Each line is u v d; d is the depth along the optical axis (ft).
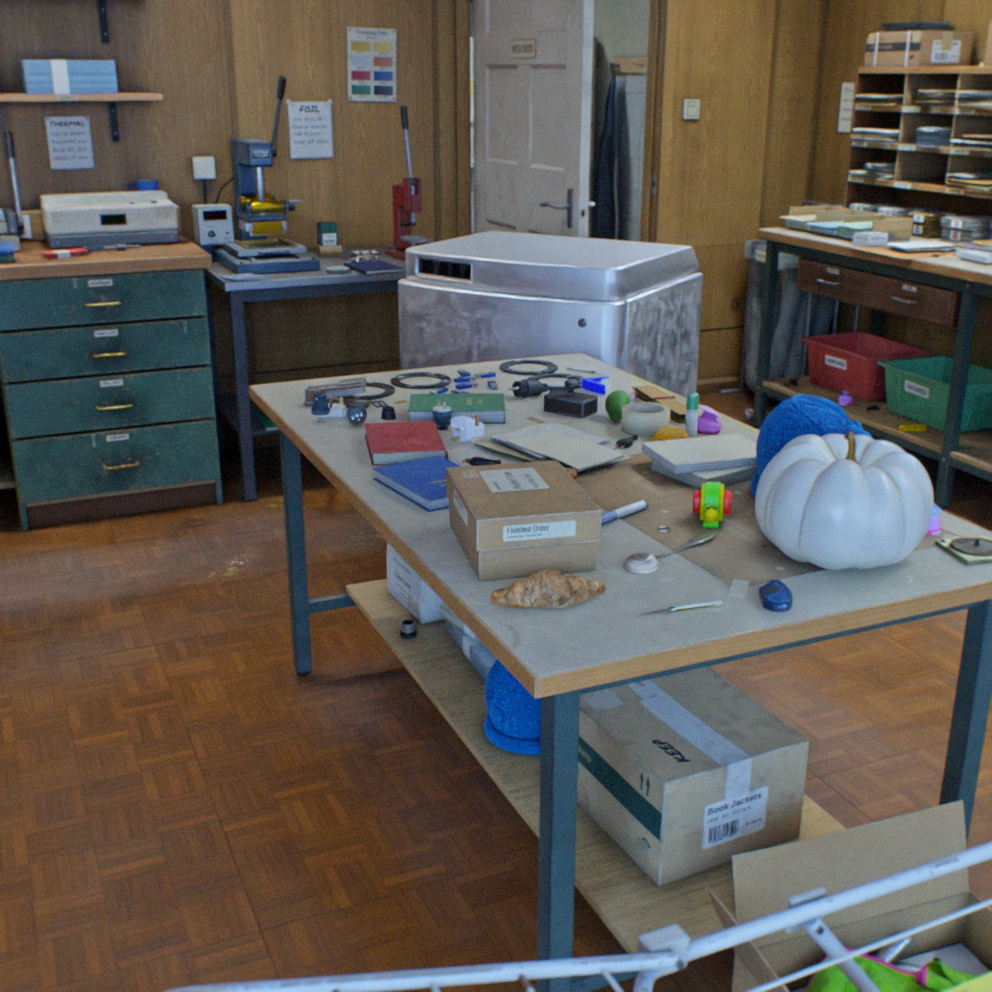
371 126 15.553
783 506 5.802
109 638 10.753
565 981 5.729
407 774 8.677
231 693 9.805
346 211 15.769
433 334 11.583
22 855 7.775
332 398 9.036
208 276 14.048
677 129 17.364
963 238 14.673
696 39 17.040
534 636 5.227
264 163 13.918
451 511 6.419
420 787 8.520
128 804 8.317
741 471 7.176
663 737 6.604
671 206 17.721
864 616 5.527
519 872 7.616
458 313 11.326
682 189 17.707
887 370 15.140
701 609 5.492
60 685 9.930
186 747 9.021
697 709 6.903
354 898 7.374
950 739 6.499
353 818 8.165
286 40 14.795
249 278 13.314
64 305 12.630
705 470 7.152
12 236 12.997
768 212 18.443
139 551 12.706
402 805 8.310
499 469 6.387
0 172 13.967
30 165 14.072
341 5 14.930
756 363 18.108
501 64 15.079
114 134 14.302
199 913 7.241
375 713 9.501
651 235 17.811
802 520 5.734
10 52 13.625
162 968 6.796
